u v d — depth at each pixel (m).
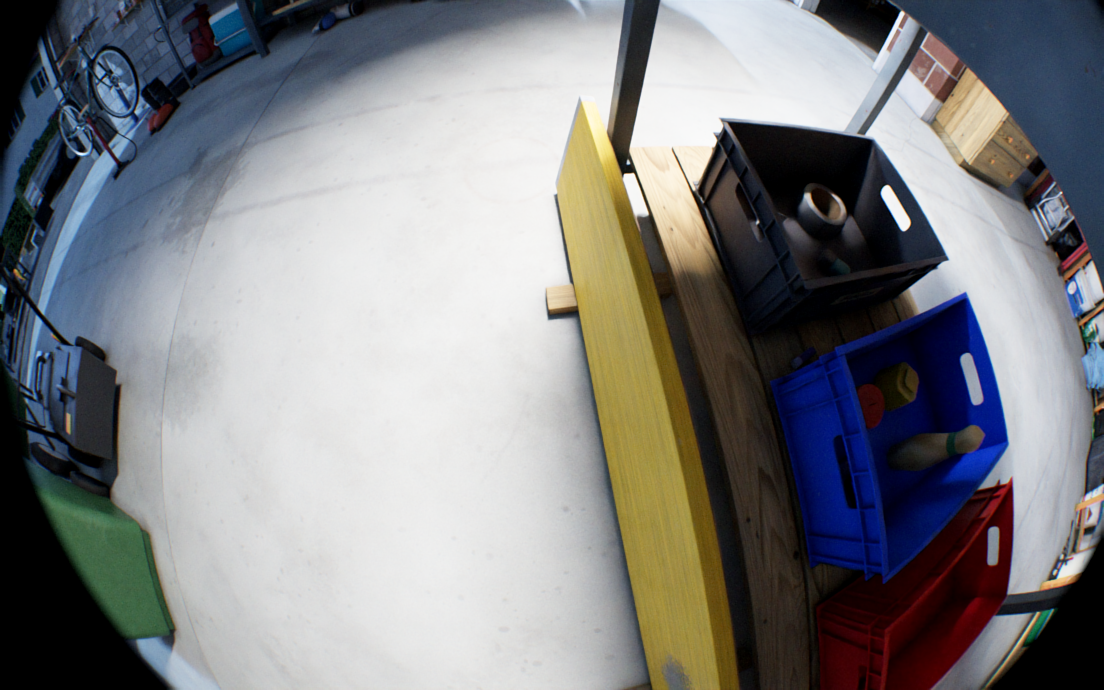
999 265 0.901
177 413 0.480
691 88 1.153
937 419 0.417
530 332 0.687
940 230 0.940
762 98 1.179
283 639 0.276
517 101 1.046
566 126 0.991
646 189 0.644
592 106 0.620
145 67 1.090
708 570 0.277
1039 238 1.132
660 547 0.362
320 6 1.651
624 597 0.447
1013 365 0.653
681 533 0.321
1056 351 0.668
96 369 0.310
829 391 0.345
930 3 0.073
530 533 0.504
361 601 0.388
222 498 0.417
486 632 0.395
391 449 0.553
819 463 0.352
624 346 0.478
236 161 0.912
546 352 0.669
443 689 0.307
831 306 0.489
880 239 0.573
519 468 0.561
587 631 0.410
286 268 0.717
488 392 0.624
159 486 0.356
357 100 1.057
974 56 0.063
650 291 0.440
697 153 0.706
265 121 1.025
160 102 1.058
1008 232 1.048
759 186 0.436
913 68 1.340
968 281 0.830
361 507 0.489
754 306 0.490
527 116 1.008
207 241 0.737
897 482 0.374
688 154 0.702
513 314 0.703
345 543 0.446
